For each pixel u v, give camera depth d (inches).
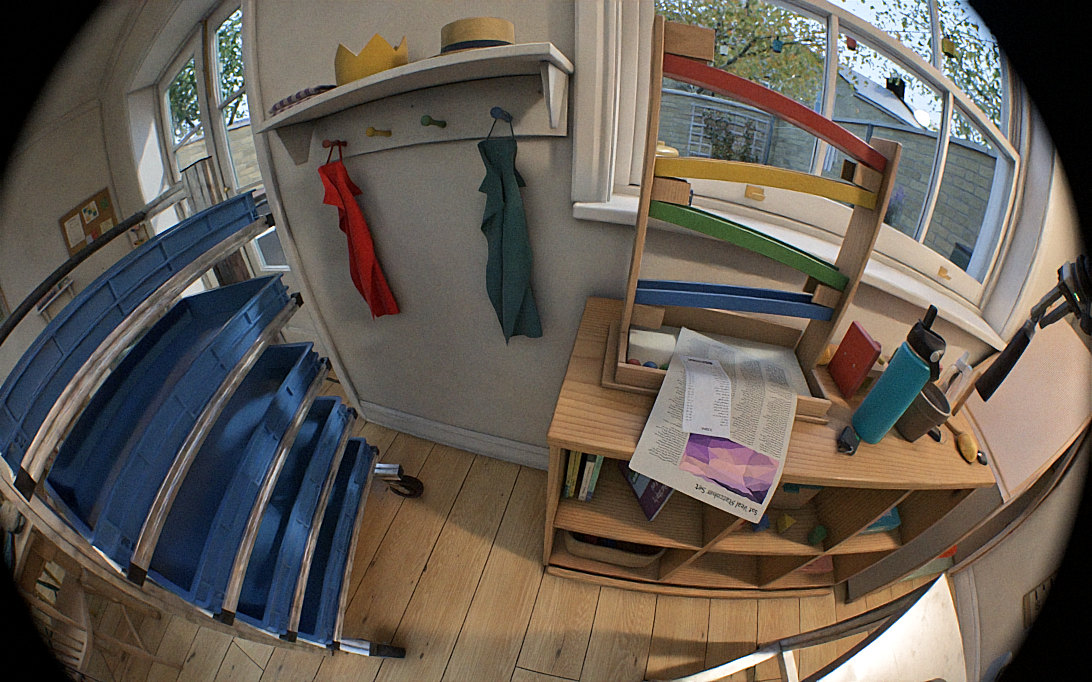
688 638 27.78
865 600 23.81
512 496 44.58
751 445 14.60
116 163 29.23
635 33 16.21
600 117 18.28
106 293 6.04
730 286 17.85
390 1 14.08
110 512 5.14
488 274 27.37
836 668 6.72
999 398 10.23
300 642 20.61
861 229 11.74
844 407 16.54
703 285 18.40
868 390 17.57
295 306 22.33
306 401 23.55
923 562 14.64
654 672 25.16
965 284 14.98
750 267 22.25
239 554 12.91
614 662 26.76
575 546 31.90
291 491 24.23
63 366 3.62
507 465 48.61
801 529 22.99
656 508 24.44
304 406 23.20
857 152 9.02
